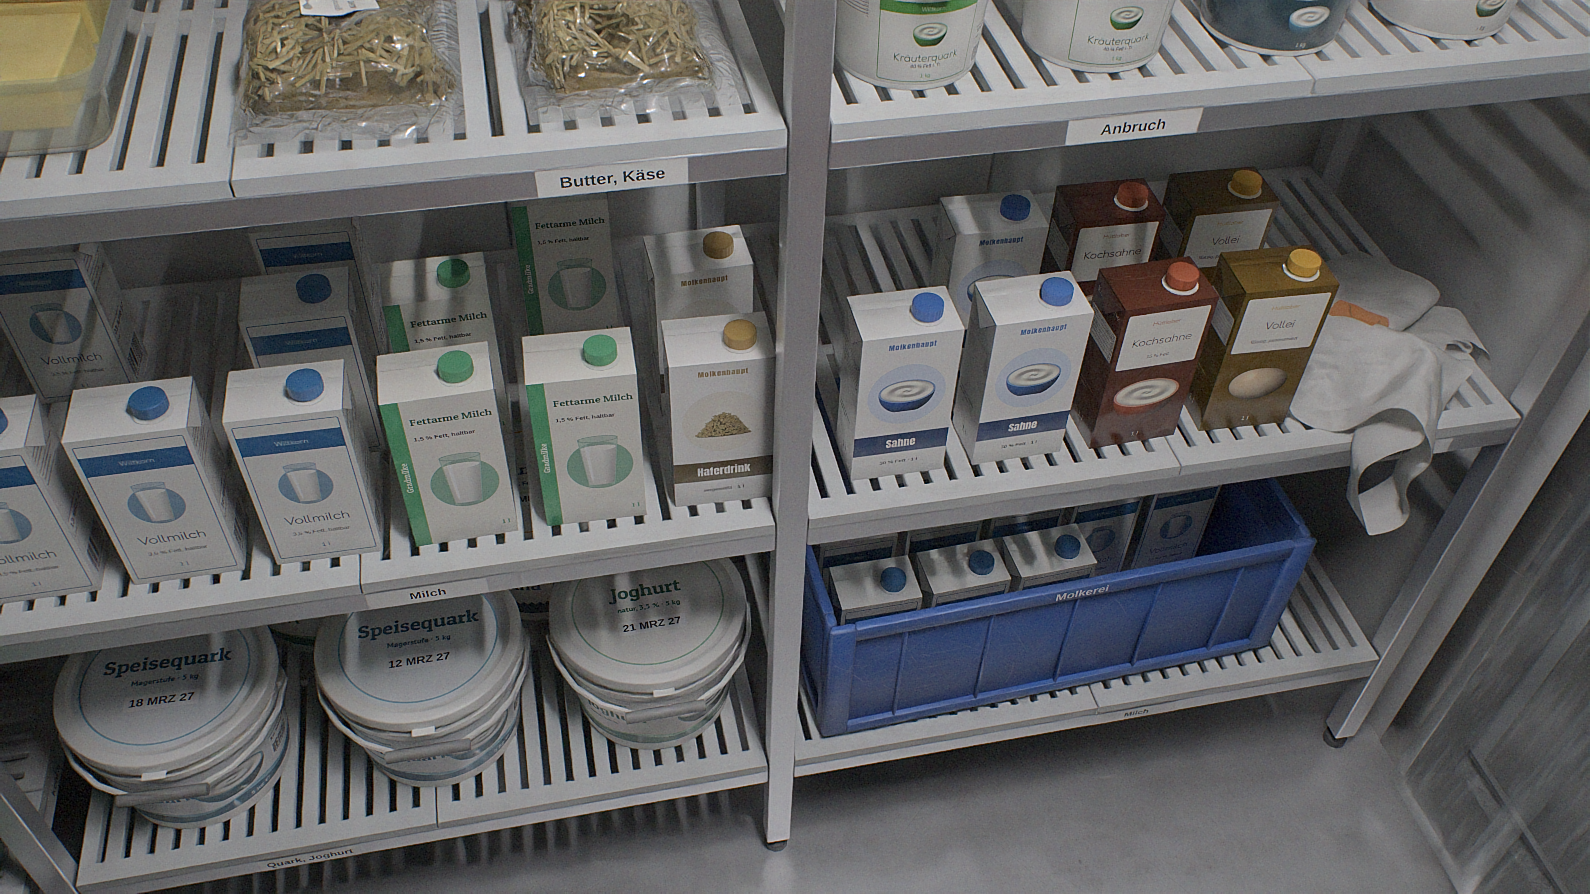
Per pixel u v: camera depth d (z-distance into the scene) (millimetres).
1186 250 1401
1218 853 1784
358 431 1200
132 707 1444
